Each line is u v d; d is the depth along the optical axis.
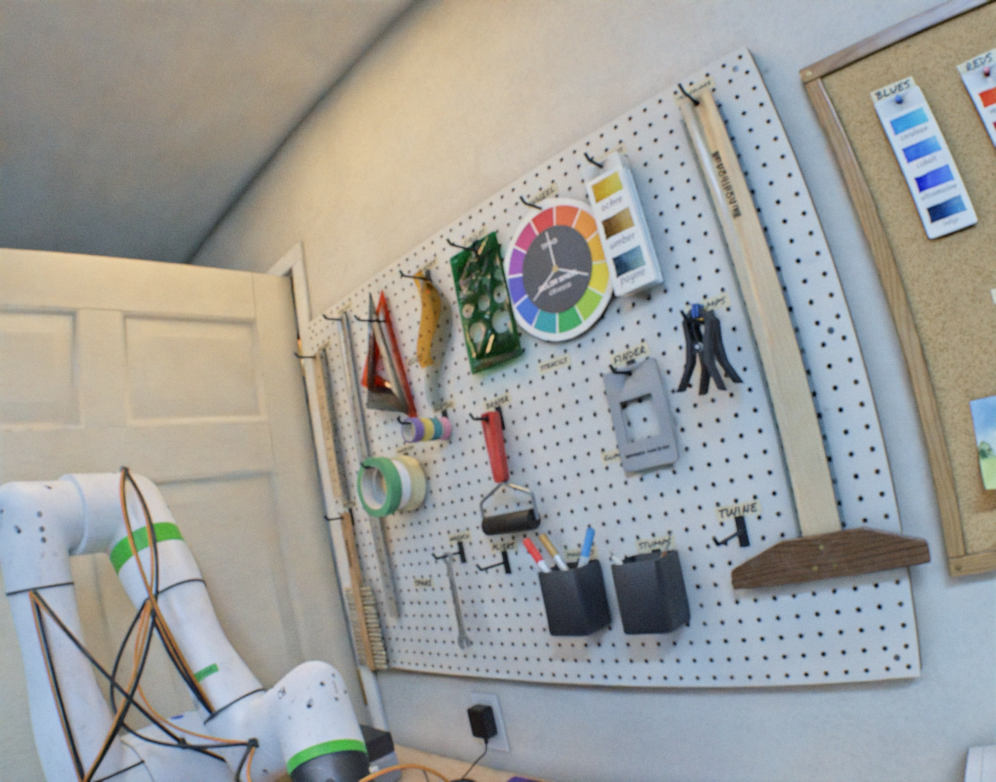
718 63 0.694
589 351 0.854
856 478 0.630
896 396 0.597
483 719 1.009
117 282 1.131
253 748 0.679
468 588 1.037
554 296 0.877
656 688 0.812
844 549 0.599
